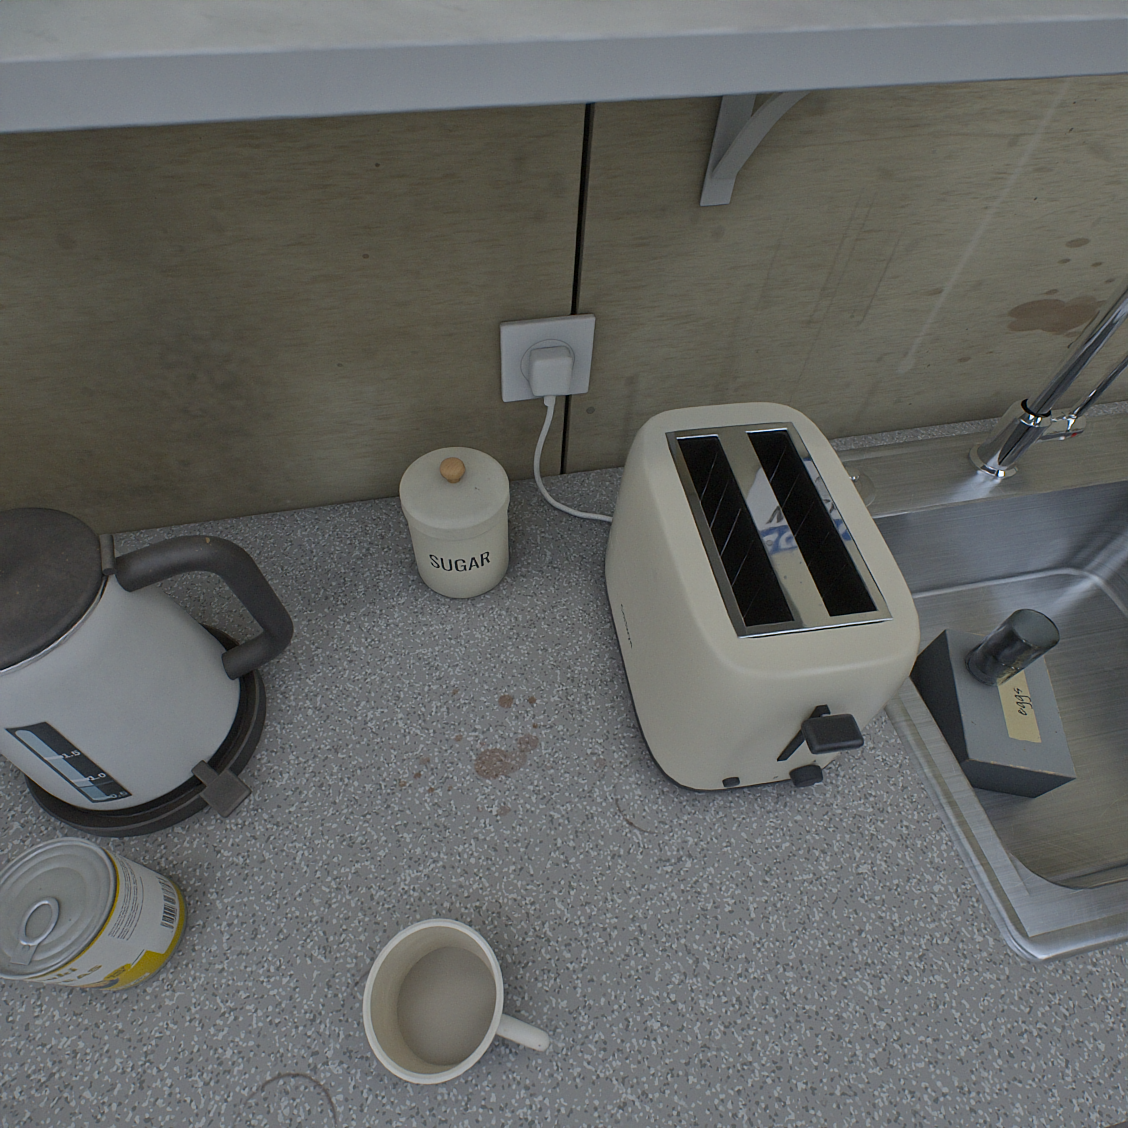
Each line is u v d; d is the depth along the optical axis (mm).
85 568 399
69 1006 457
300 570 667
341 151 451
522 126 461
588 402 679
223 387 578
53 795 492
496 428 681
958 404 802
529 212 510
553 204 509
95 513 663
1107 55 280
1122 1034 469
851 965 487
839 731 417
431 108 245
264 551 679
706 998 473
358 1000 465
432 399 635
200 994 464
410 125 447
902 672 426
